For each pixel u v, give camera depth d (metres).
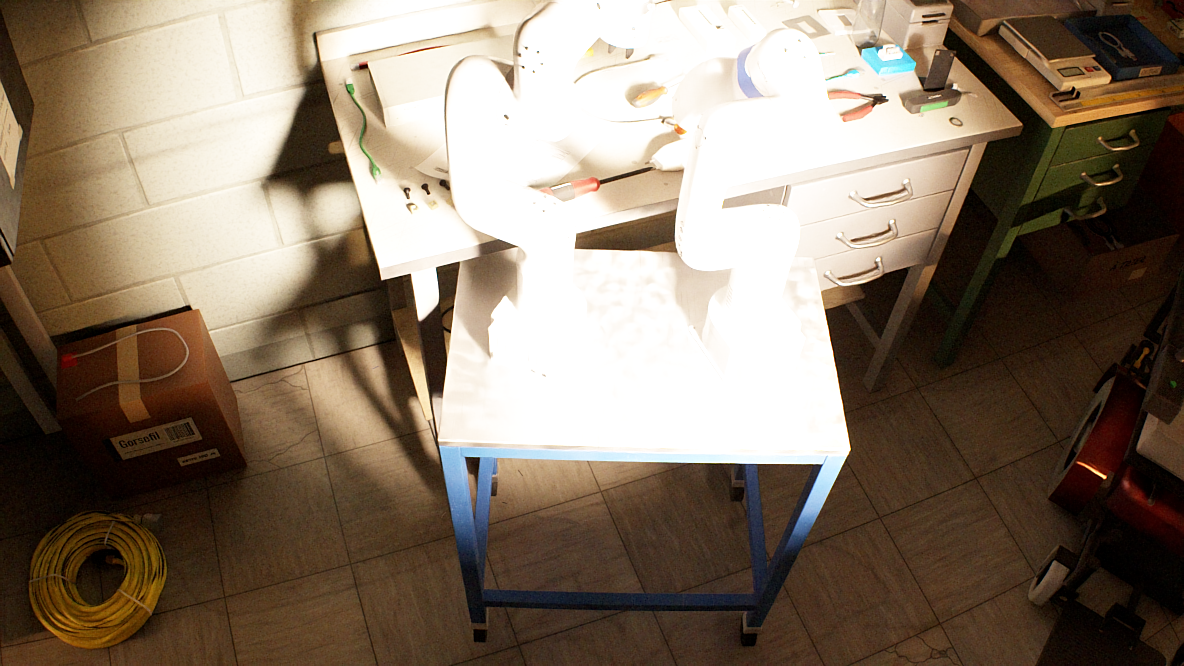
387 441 2.253
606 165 1.554
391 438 2.259
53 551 1.951
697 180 1.117
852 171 1.675
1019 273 2.676
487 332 1.460
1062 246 2.574
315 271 2.174
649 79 1.716
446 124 1.160
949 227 1.919
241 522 2.094
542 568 2.050
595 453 1.352
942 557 2.073
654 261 1.567
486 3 1.774
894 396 2.373
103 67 1.581
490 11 1.791
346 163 1.972
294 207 2.008
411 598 1.993
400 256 1.409
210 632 1.913
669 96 1.684
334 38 1.711
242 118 1.791
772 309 1.346
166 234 1.928
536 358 1.363
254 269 2.100
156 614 1.930
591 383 1.402
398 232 1.442
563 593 1.798
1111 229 2.801
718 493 2.183
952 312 2.339
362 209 1.475
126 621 1.872
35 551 1.948
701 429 1.354
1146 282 2.676
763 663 1.912
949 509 2.156
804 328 1.481
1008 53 1.853
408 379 2.374
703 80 1.200
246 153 1.856
